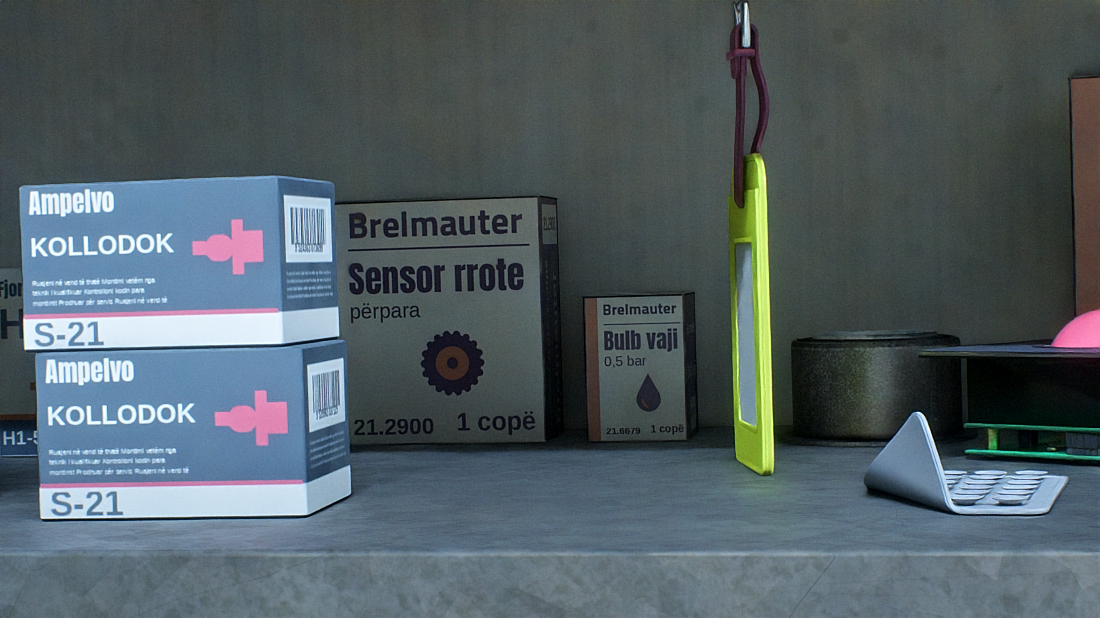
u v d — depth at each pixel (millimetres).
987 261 957
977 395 781
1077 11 947
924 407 855
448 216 918
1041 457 759
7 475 838
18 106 1054
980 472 702
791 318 977
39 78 1052
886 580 552
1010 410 771
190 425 665
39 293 678
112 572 597
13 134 1055
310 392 668
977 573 547
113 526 655
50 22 1050
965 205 959
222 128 1032
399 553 580
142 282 671
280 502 662
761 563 558
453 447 905
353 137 1018
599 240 995
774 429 949
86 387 670
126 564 596
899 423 852
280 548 590
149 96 1040
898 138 964
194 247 667
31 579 602
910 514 624
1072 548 544
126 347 673
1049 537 565
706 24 981
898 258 966
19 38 1053
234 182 663
